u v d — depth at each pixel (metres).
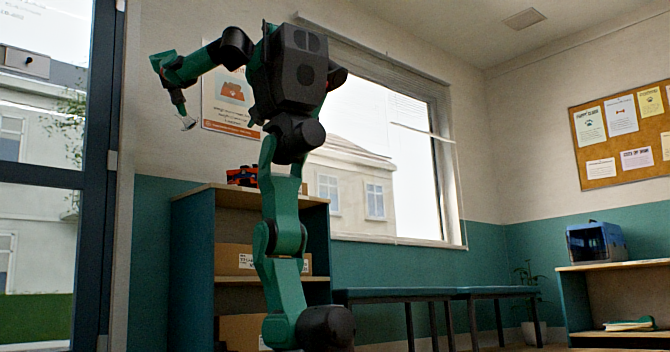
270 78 1.993
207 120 2.741
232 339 2.210
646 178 3.885
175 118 2.623
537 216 4.469
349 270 3.242
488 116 4.932
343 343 1.606
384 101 3.770
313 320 1.649
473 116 4.735
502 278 4.488
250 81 2.116
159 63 2.242
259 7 3.181
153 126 2.532
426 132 4.047
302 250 2.024
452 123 4.460
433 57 4.466
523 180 4.602
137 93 2.495
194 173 2.631
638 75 4.034
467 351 3.793
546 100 4.545
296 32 1.971
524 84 4.715
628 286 3.875
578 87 4.359
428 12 4.009
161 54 2.312
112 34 2.490
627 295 3.872
